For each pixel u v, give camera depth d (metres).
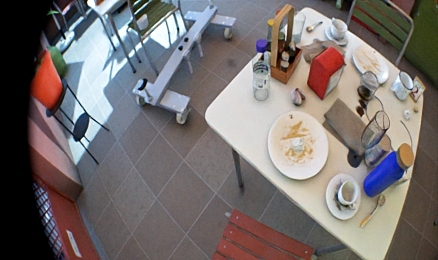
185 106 1.502
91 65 2.077
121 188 1.384
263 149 0.685
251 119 0.735
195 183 1.406
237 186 1.391
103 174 1.432
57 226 0.773
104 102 1.772
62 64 1.987
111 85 1.867
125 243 1.197
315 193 0.614
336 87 0.786
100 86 1.881
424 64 1.678
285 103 0.759
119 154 1.513
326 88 0.705
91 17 2.762
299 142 0.658
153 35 2.161
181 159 1.486
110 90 1.837
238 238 0.833
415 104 0.744
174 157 1.494
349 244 0.534
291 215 1.291
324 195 0.609
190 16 2.011
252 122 0.730
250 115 0.742
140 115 1.672
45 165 0.907
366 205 0.581
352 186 0.568
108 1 1.334
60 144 1.324
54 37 2.830
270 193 1.362
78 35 2.553
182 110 1.484
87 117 1.331
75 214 1.133
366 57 0.851
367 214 0.568
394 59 1.899
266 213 1.305
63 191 1.139
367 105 0.746
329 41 0.860
